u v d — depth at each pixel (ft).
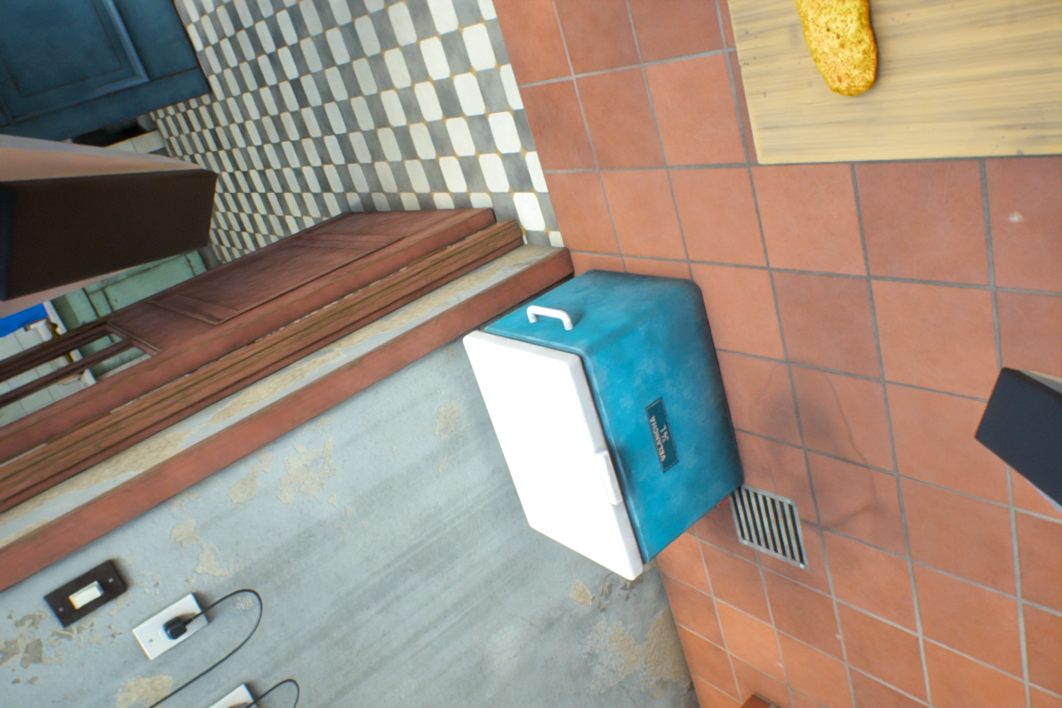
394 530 6.017
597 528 5.606
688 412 5.666
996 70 1.188
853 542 5.574
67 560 4.745
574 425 5.188
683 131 5.038
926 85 1.274
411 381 5.919
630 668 7.776
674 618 8.039
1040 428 0.253
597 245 6.224
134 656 5.047
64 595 4.738
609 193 5.839
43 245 0.202
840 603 5.980
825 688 6.623
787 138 1.513
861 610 5.837
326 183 9.665
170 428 5.461
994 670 5.130
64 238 0.209
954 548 4.921
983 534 4.709
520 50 5.862
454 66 6.576
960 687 5.431
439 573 6.311
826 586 6.013
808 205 4.584
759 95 1.517
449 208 7.698
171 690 5.214
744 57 1.504
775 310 5.139
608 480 5.239
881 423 4.906
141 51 10.614
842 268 4.605
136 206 0.240
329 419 5.585
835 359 4.950
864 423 5.008
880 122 1.360
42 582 4.684
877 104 1.350
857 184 4.288
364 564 5.910
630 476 5.420
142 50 10.619
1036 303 3.856
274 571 5.509
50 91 10.107
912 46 1.263
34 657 4.716
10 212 0.188
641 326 5.286
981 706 5.363
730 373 5.738
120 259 0.238
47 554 4.631
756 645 7.119
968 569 4.914
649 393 5.412
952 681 5.463
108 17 10.353
